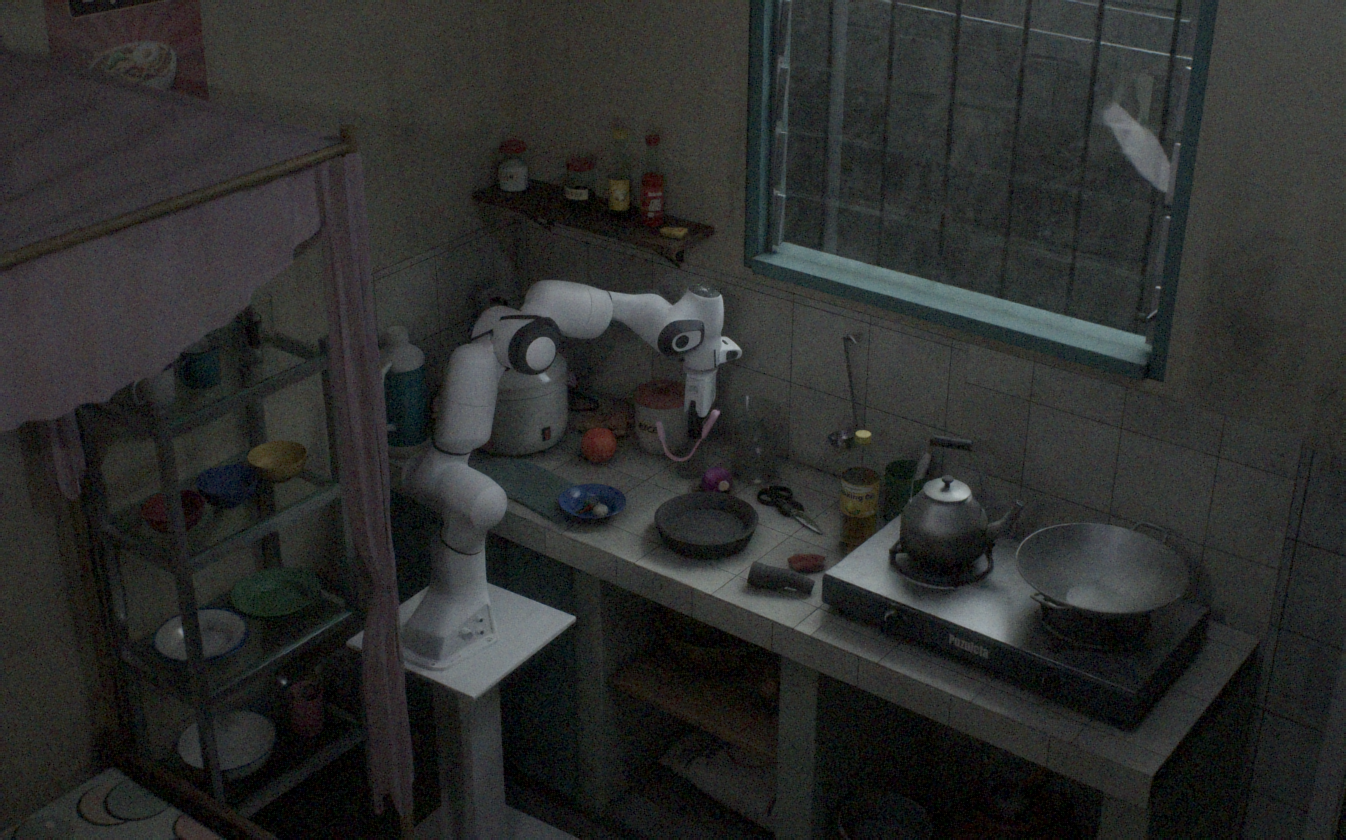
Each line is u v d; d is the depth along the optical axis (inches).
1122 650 122.24
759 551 141.43
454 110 156.19
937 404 143.43
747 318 153.04
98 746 141.14
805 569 137.92
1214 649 128.61
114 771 139.90
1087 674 119.64
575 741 154.81
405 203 154.33
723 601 134.94
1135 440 132.91
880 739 146.84
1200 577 133.66
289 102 140.20
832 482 152.05
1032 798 152.63
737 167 147.94
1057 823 141.47
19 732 135.44
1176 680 125.04
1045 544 128.44
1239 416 126.98
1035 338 134.60
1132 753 117.37
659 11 147.18
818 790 139.34
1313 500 125.73
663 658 153.29
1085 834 150.31
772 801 151.05
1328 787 132.87
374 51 146.25
